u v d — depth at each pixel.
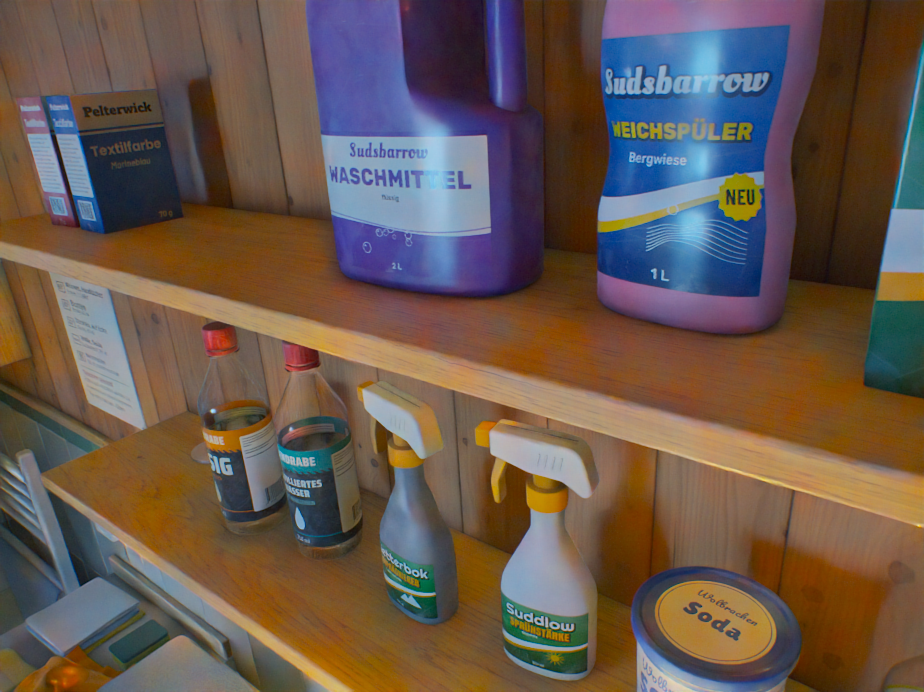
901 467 0.262
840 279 0.461
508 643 0.614
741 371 0.347
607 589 0.690
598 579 0.693
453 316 0.446
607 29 0.378
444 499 0.801
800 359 0.356
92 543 1.703
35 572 1.762
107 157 0.742
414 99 0.437
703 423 0.303
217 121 0.824
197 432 1.062
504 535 0.759
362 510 0.850
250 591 0.728
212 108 0.820
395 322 0.442
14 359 1.497
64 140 0.739
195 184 0.897
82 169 0.737
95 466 0.986
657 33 0.352
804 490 0.284
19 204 1.280
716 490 0.575
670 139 0.369
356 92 0.459
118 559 1.593
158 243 0.699
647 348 0.380
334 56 0.460
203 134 0.849
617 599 0.687
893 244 0.295
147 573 1.523
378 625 0.673
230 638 1.348
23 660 1.367
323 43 0.464
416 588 0.652
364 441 0.861
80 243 0.722
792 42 0.327
